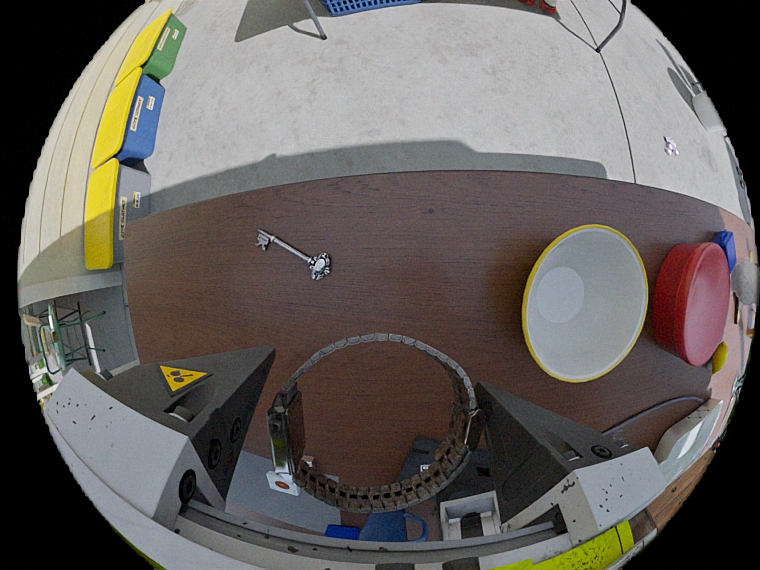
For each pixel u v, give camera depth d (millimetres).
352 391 367
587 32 809
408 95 995
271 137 1080
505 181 313
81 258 956
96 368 1499
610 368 239
